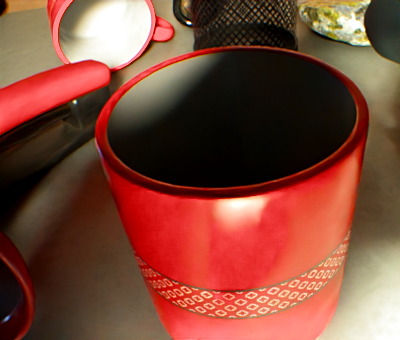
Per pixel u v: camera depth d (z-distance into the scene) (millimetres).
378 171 251
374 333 190
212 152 184
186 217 109
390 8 100
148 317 192
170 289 142
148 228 119
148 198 108
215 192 104
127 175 108
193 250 120
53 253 211
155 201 108
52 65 336
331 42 350
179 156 176
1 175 236
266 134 179
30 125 227
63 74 229
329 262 146
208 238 115
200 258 122
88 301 195
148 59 331
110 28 362
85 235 218
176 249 121
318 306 163
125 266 207
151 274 143
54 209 229
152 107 149
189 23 357
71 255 211
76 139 255
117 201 123
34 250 212
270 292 138
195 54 147
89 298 196
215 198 104
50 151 248
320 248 134
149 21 306
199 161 185
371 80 313
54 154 247
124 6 354
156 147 162
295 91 158
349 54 337
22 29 404
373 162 255
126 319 191
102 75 246
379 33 106
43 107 221
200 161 185
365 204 235
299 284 142
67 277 203
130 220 123
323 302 165
